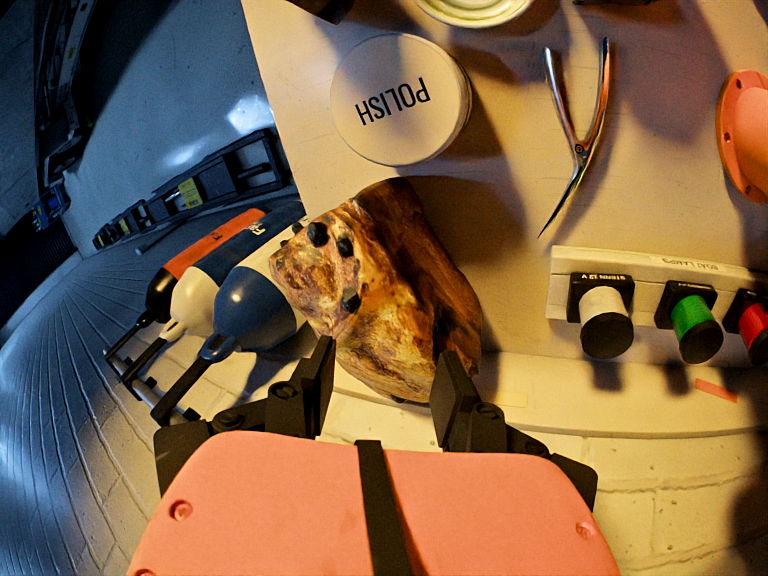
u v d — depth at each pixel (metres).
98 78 1.228
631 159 0.168
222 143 1.375
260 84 1.071
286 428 0.076
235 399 0.412
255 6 0.173
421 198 0.272
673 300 0.184
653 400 0.238
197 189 1.570
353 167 0.275
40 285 4.319
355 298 0.187
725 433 0.164
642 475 0.195
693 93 0.101
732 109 0.079
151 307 0.518
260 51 0.211
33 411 0.457
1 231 1.292
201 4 0.766
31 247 3.837
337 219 0.183
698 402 0.206
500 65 0.167
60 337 0.935
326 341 0.127
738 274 0.146
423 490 0.053
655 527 0.145
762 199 0.099
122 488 0.276
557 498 0.051
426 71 0.150
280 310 0.405
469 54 0.170
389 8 0.159
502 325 0.334
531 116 0.185
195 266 0.478
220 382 0.449
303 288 0.197
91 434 0.373
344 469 0.057
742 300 0.141
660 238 0.192
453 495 0.052
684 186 0.154
